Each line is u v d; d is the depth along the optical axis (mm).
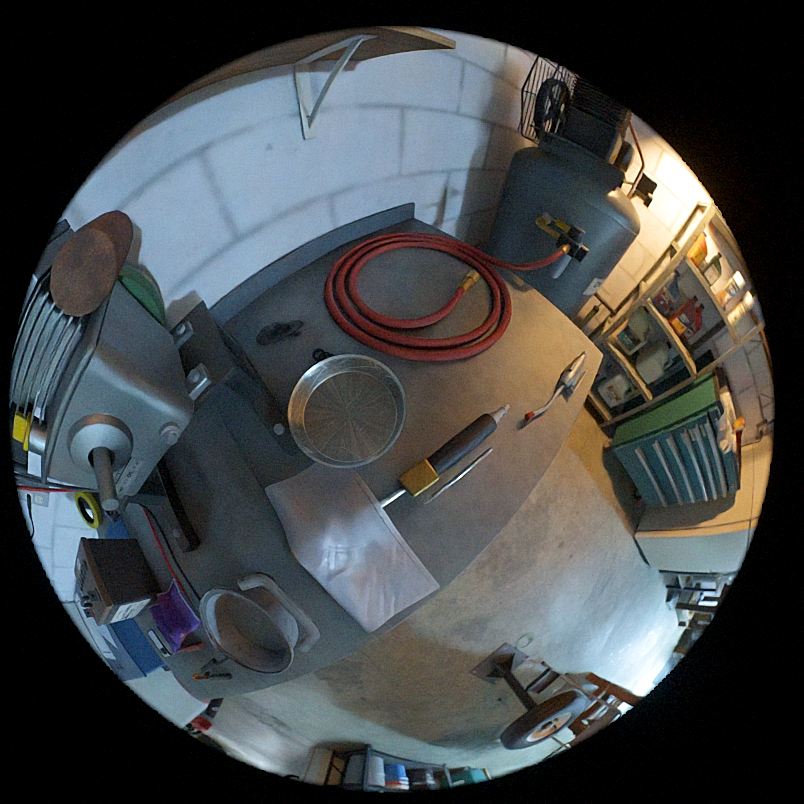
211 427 317
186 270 251
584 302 637
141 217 112
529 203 431
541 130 188
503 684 639
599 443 1190
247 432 316
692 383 473
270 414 294
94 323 61
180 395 167
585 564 924
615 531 974
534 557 980
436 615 891
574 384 332
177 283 253
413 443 314
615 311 831
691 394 465
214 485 286
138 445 133
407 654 797
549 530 1027
